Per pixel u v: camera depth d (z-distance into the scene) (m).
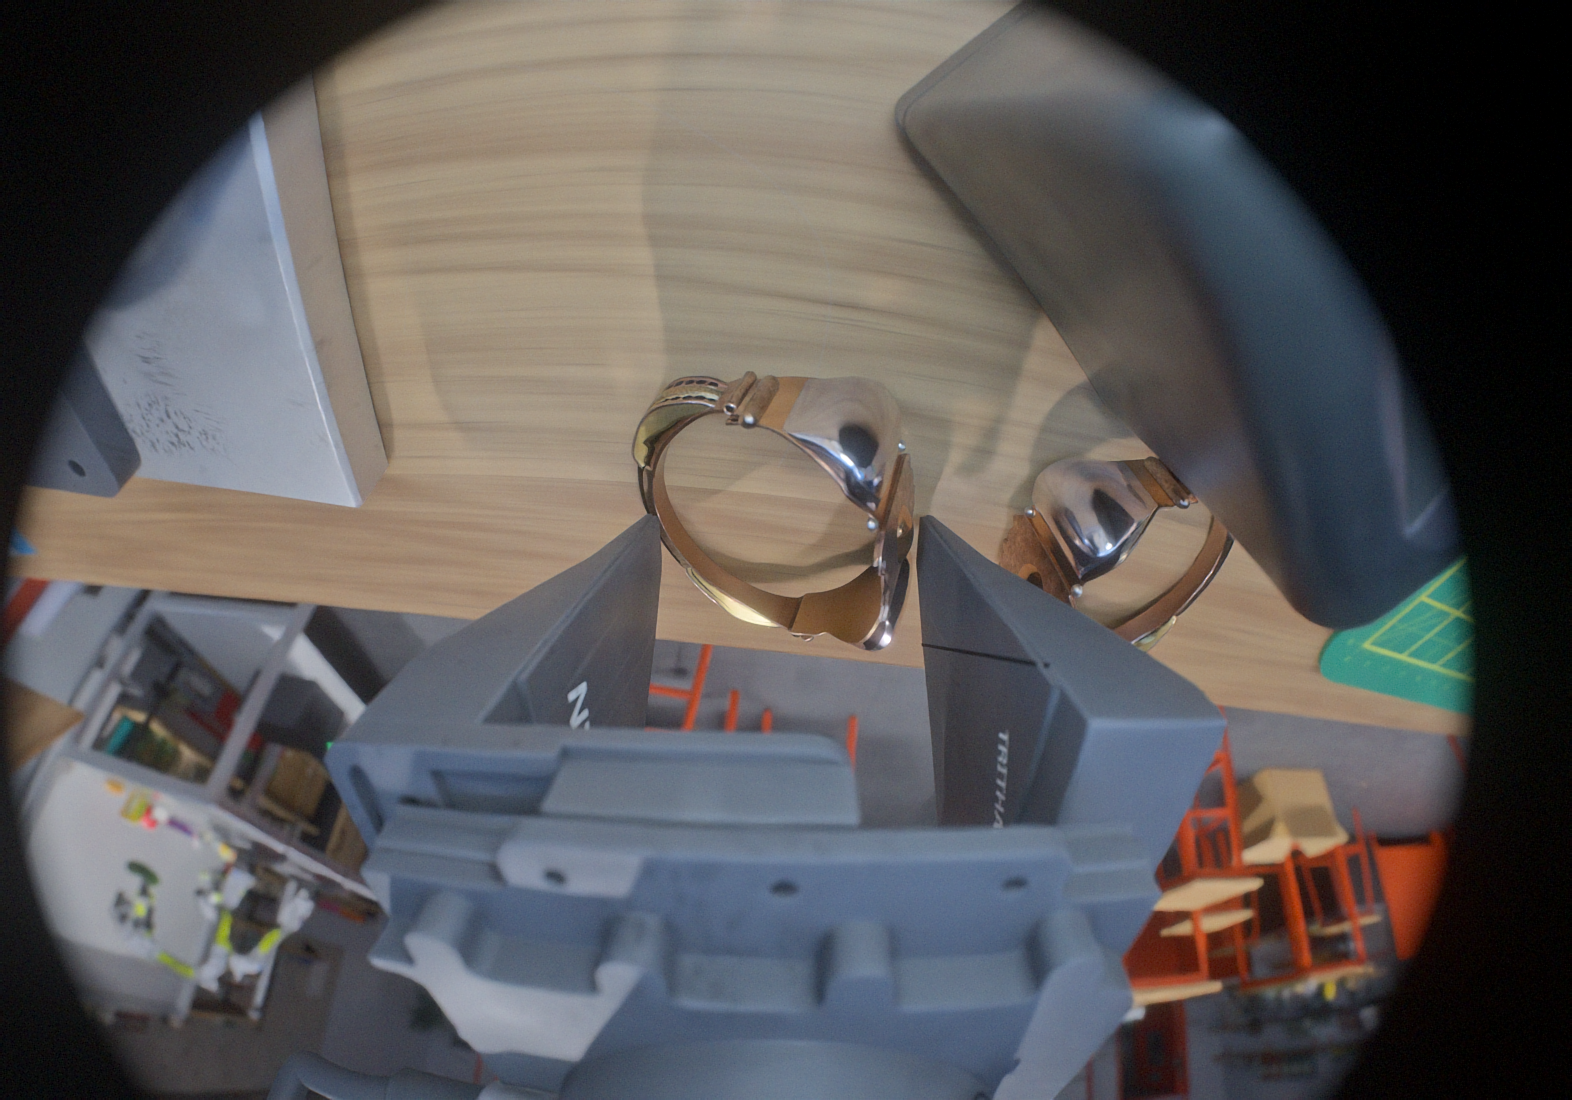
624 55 0.060
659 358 0.105
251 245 0.067
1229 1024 5.480
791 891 0.050
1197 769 0.062
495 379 0.110
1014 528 0.125
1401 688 0.149
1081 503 0.101
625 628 0.111
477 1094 0.067
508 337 0.102
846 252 0.084
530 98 0.065
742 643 0.179
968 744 0.098
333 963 3.884
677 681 2.227
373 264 0.087
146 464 0.108
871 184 0.074
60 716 0.537
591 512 0.140
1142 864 0.051
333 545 0.157
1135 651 0.073
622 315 0.097
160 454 0.106
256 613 1.740
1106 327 0.053
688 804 0.054
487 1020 0.057
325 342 0.089
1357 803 2.684
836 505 0.131
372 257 0.086
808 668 2.065
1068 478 0.104
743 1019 0.051
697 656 2.075
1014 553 0.126
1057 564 0.112
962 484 0.121
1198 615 0.143
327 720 2.150
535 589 0.095
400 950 0.054
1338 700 0.165
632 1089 0.052
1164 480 0.097
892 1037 0.052
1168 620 0.137
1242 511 0.051
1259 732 2.102
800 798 0.055
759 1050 0.053
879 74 0.059
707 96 0.065
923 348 0.097
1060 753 0.067
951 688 0.107
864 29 0.054
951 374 0.100
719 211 0.080
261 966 1.720
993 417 0.106
